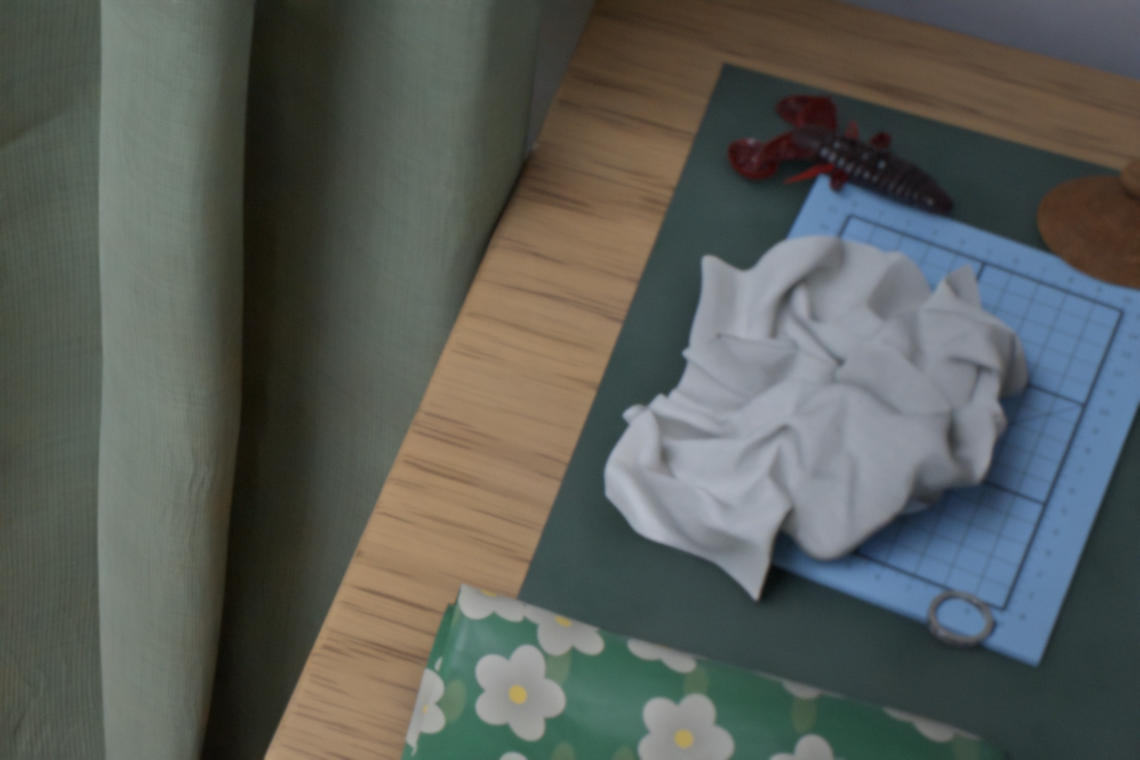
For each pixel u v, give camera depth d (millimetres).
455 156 1068
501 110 1069
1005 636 989
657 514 1010
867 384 1018
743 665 982
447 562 1006
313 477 1252
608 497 1026
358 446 1215
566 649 960
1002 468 1036
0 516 1280
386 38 1054
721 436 1014
